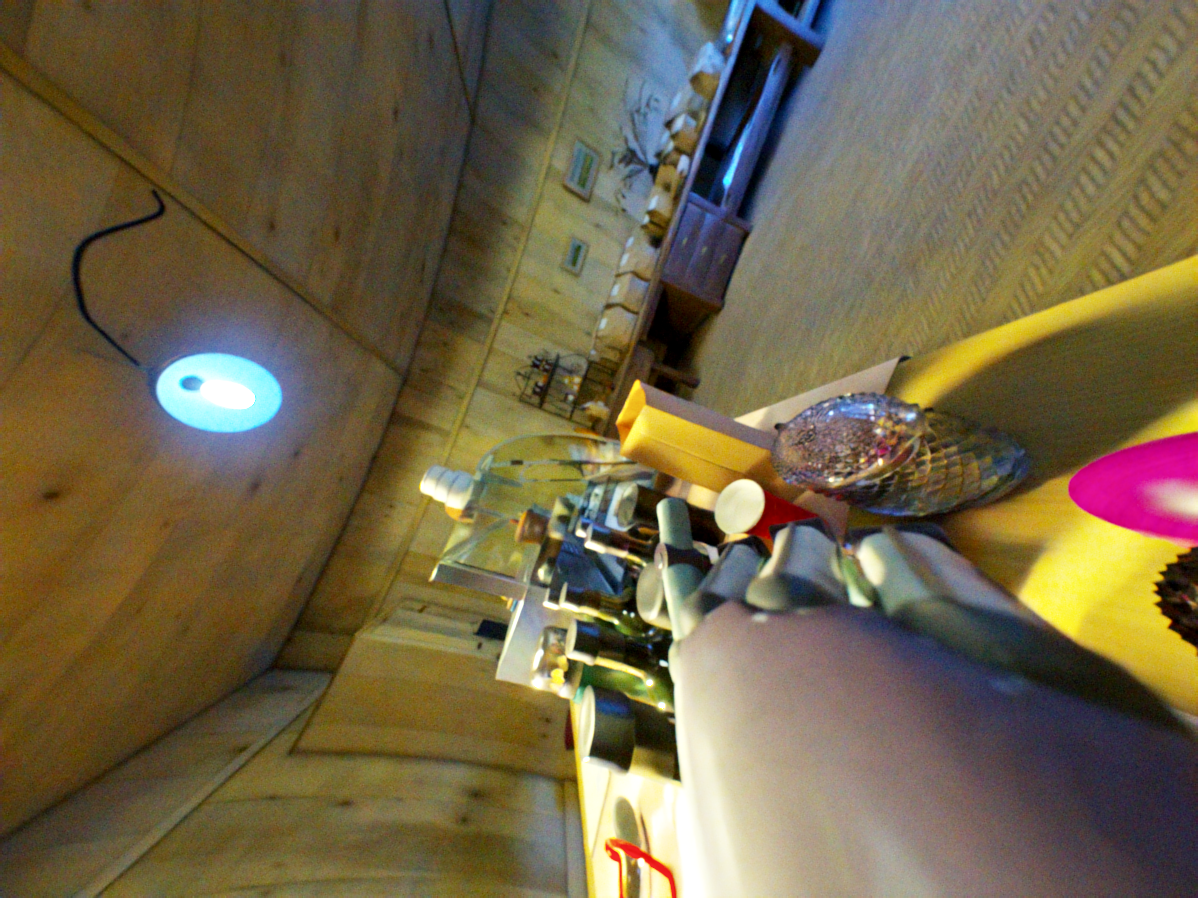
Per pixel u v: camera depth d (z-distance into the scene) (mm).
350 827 1780
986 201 1074
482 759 2195
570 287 3173
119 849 1662
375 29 2046
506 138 3134
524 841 1915
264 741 2049
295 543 2245
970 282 994
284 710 2250
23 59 1138
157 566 1626
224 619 2019
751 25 2816
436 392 2857
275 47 1605
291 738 2099
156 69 1319
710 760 53
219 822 1745
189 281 1419
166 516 1574
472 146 3069
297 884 1606
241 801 1816
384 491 2725
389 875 1670
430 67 2487
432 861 1740
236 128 1494
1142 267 771
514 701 2247
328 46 1806
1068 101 1039
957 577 61
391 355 2561
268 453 1849
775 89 2801
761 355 1771
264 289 1636
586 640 239
